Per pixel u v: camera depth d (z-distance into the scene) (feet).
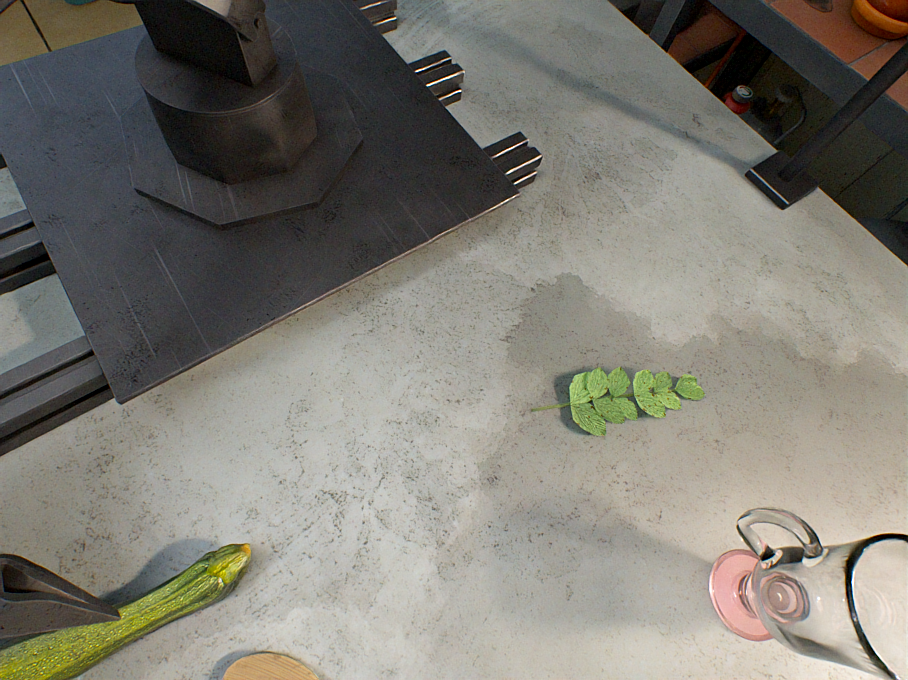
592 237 1.701
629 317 1.586
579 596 1.240
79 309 1.255
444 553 1.249
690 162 1.894
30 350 1.351
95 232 1.348
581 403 1.426
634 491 1.361
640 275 1.657
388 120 1.622
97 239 1.340
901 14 2.385
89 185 1.406
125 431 1.291
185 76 1.252
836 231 1.826
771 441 1.461
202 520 1.224
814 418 1.506
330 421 1.355
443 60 1.796
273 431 1.329
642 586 1.264
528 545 1.277
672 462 1.405
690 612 1.251
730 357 1.563
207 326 1.271
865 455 1.473
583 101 1.972
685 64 3.794
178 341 1.247
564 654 1.185
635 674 1.183
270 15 1.770
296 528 1.238
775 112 3.698
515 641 1.186
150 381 1.199
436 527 1.272
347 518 1.259
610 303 1.600
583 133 1.900
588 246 1.684
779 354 1.586
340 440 1.337
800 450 1.459
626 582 1.264
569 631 1.206
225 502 1.246
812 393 1.540
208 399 1.346
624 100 1.999
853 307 1.692
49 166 1.419
